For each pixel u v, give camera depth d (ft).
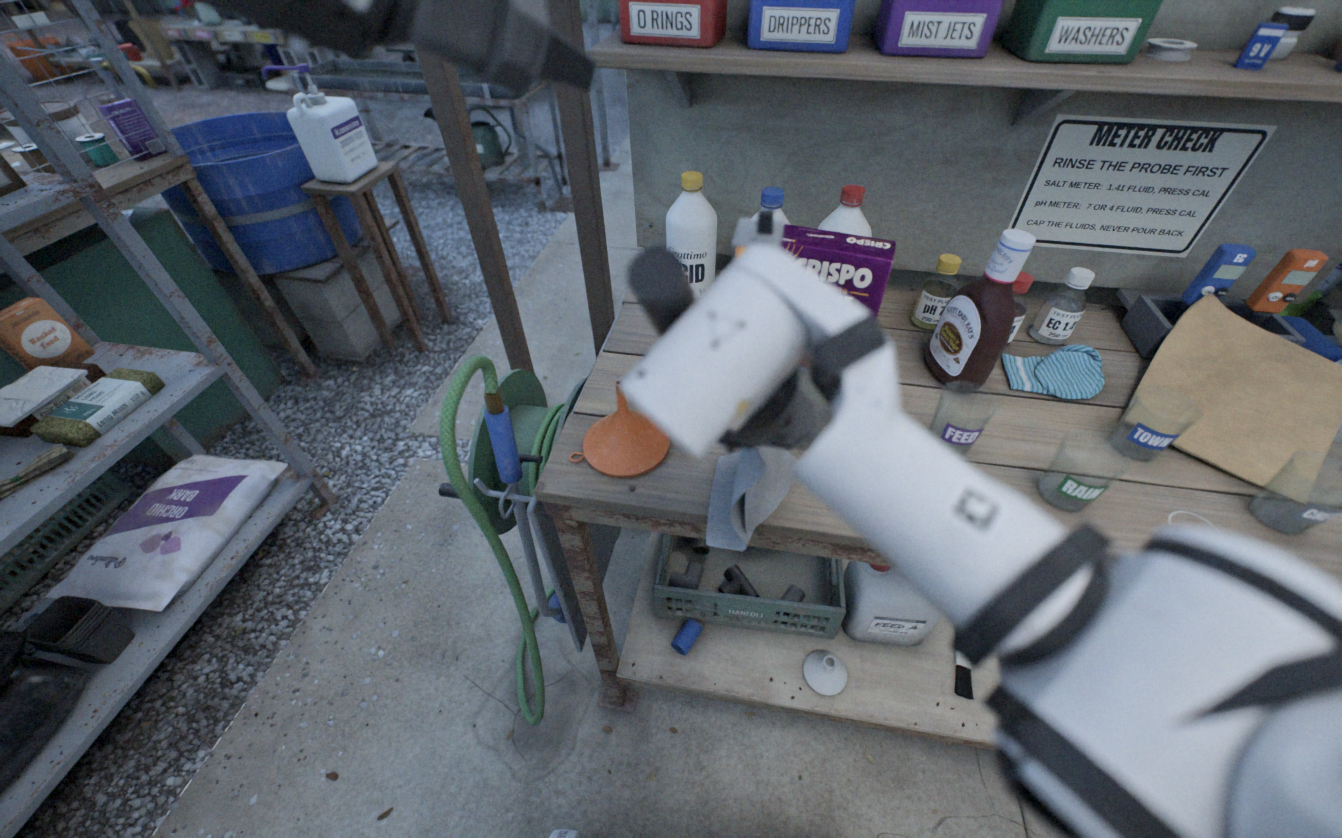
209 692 4.330
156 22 15.952
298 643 4.596
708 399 0.957
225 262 6.262
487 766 3.963
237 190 5.737
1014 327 2.882
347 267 6.619
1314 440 2.324
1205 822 0.606
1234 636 0.651
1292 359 2.543
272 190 5.891
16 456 3.601
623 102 16.148
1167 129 2.638
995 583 0.797
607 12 24.851
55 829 3.699
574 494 2.275
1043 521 0.836
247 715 4.197
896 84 2.695
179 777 3.912
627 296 3.377
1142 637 0.701
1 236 3.847
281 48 15.494
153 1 25.984
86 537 5.334
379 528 5.420
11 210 3.023
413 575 5.054
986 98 2.674
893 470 0.860
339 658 4.509
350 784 3.880
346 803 3.799
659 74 2.837
